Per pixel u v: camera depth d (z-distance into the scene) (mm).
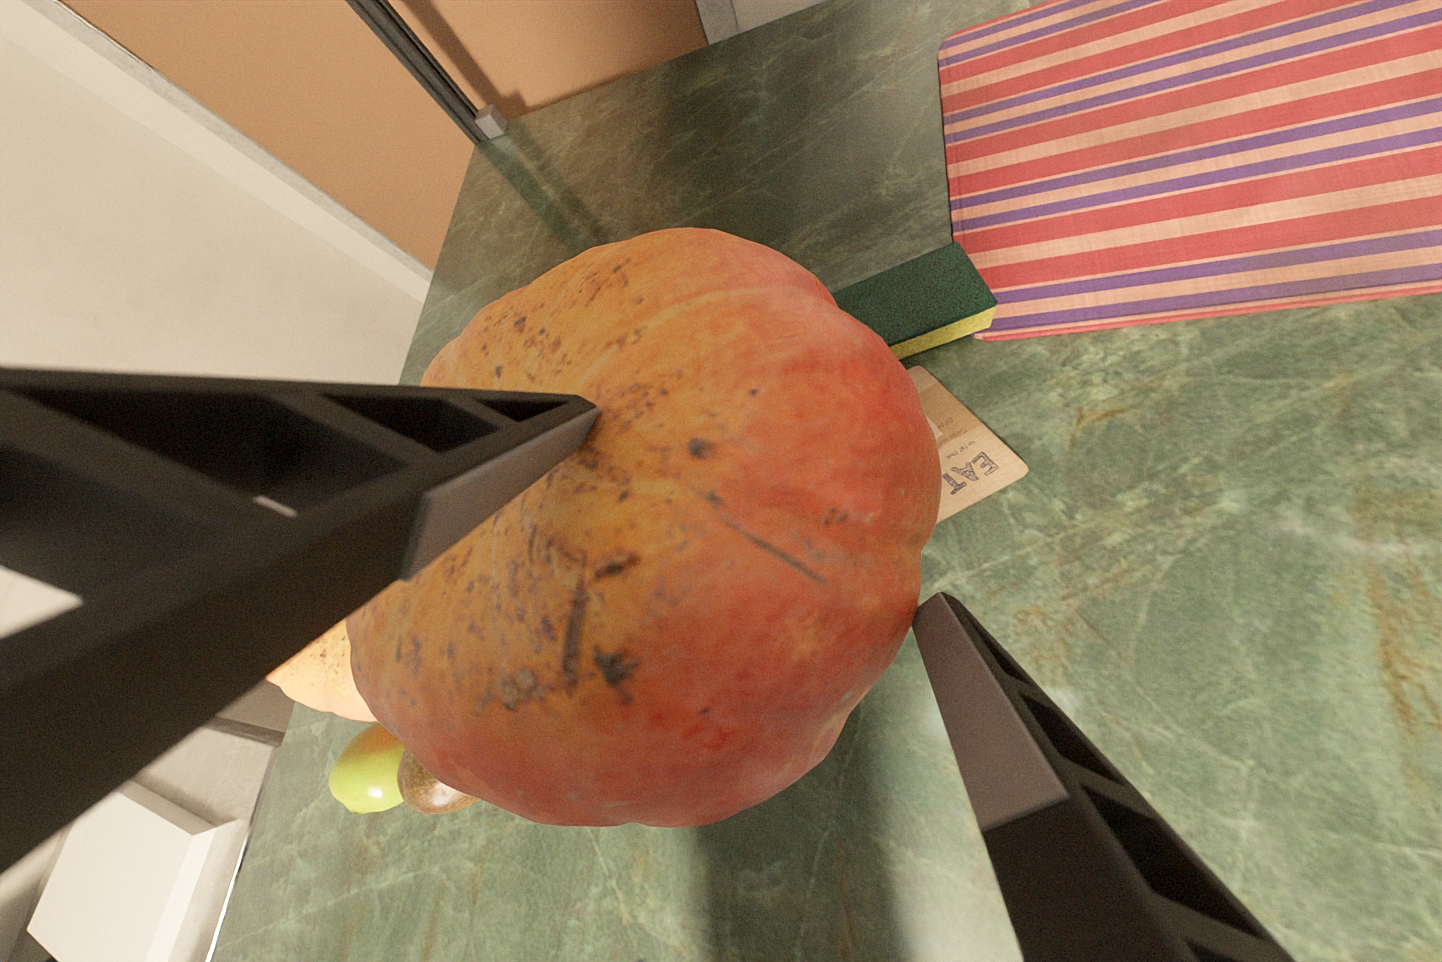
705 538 66
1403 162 257
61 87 711
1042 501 271
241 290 907
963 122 366
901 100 400
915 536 84
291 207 962
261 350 933
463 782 84
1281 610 222
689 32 630
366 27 638
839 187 394
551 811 79
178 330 821
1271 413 246
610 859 293
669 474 70
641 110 527
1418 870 186
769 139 441
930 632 87
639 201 479
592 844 299
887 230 364
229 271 892
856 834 253
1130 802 58
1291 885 196
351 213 969
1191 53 318
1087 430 274
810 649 69
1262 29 306
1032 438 283
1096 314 288
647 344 81
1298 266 259
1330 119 276
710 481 68
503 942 300
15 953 615
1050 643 249
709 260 90
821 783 266
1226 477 245
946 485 288
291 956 351
